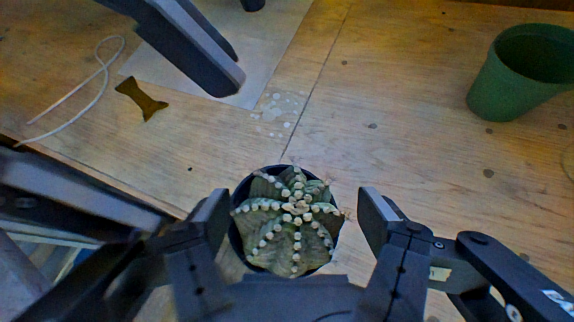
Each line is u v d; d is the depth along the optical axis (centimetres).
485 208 29.3
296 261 11.7
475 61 38.9
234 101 42.7
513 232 27.8
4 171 5.3
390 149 34.5
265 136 38.6
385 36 44.3
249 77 44.6
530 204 28.7
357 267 28.6
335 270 28.8
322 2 51.4
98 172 40.6
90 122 46.0
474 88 33.3
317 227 11.8
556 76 29.9
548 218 27.8
